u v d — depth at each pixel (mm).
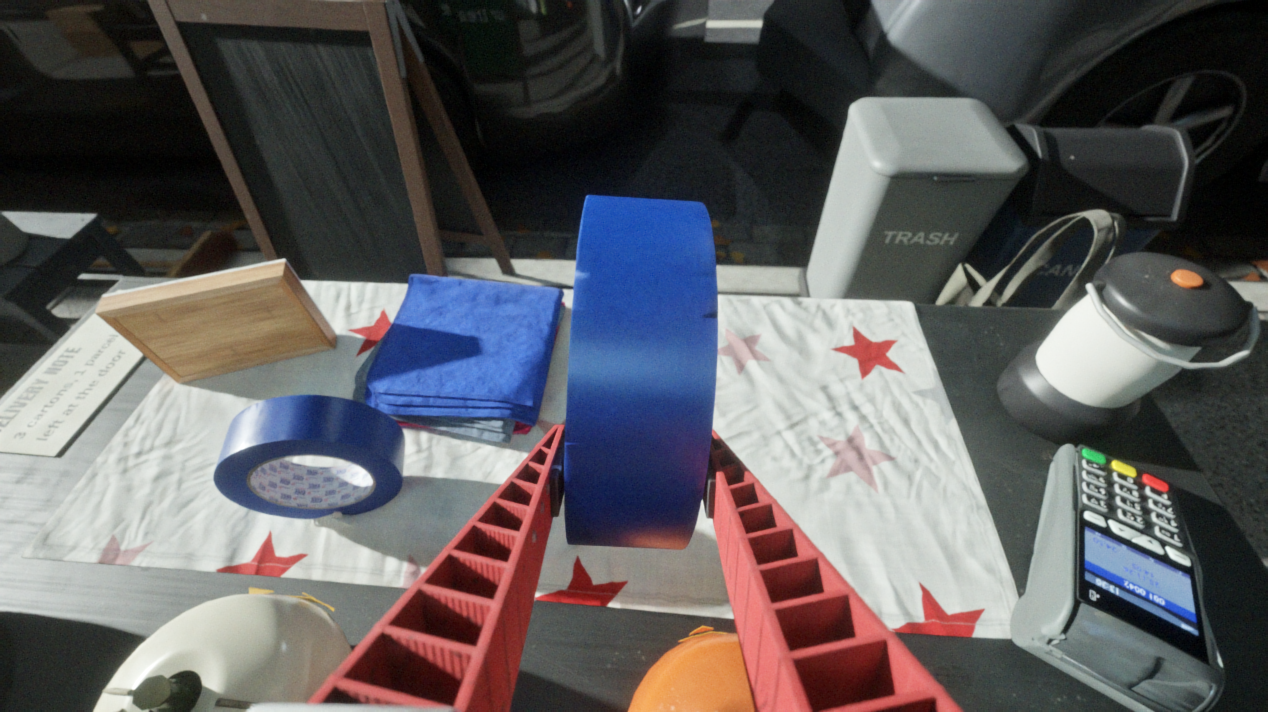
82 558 403
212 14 1055
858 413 463
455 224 1602
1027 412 434
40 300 1348
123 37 1804
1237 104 1656
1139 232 1156
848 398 473
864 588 371
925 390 476
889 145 1125
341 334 544
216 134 1227
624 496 134
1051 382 416
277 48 1074
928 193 1127
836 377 489
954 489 415
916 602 364
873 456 436
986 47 1616
